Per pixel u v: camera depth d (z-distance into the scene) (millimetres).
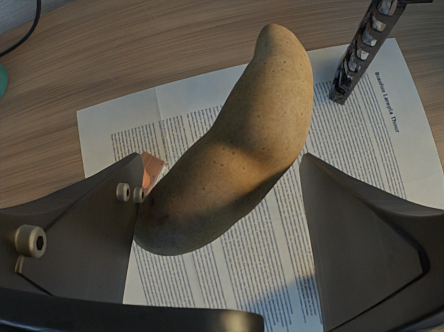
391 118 373
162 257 370
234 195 128
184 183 130
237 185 127
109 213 106
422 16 390
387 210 72
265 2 407
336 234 103
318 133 377
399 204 78
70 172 393
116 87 404
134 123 395
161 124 392
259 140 124
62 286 72
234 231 369
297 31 398
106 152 392
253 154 127
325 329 111
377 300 73
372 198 84
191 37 406
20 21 480
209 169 127
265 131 123
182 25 410
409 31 388
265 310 354
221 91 392
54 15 432
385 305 70
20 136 407
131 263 372
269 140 124
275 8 405
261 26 402
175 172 135
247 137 125
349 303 90
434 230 53
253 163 128
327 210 111
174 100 395
